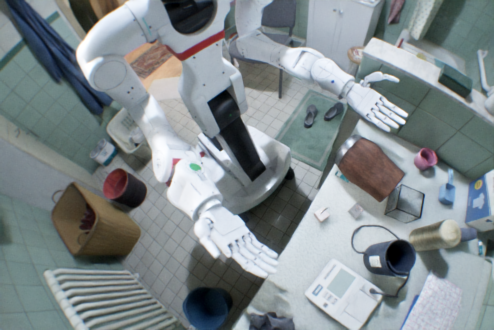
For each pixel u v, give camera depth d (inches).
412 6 56.79
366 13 55.55
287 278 19.33
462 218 22.10
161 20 12.43
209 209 15.02
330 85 21.23
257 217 56.92
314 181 61.93
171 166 15.62
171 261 50.42
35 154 30.11
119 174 53.23
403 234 21.35
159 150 15.88
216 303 46.47
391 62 19.06
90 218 43.08
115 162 62.86
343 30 65.55
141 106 20.30
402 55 19.85
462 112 18.35
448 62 62.24
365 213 22.34
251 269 12.83
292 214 57.59
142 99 20.74
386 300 18.37
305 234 21.27
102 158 58.10
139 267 48.78
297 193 60.22
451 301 17.37
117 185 54.19
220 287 48.50
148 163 62.96
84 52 10.04
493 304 15.85
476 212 20.31
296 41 91.38
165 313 38.23
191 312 39.29
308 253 20.45
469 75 52.16
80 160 53.35
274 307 18.07
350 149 20.48
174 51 16.37
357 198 23.06
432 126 22.35
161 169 15.64
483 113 16.91
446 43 60.37
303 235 21.22
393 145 26.27
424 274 19.40
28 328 11.42
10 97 24.70
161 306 38.40
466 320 16.79
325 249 20.65
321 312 17.95
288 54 23.21
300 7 80.41
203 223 12.51
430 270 19.34
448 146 23.07
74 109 44.55
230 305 43.86
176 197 15.52
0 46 17.13
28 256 20.63
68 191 38.70
